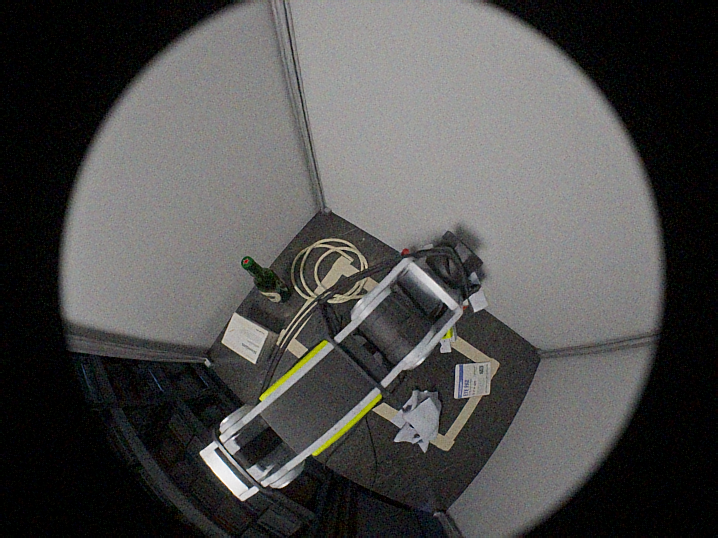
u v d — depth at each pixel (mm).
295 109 321
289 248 615
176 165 207
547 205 216
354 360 183
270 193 431
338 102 285
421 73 178
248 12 110
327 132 366
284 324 543
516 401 463
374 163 376
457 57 136
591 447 162
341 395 170
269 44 178
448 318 197
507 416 450
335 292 266
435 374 502
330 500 801
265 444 179
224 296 477
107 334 187
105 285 169
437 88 187
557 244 245
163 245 256
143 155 150
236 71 180
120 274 192
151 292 266
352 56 194
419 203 398
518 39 80
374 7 114
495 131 191
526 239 288
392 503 865
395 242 581
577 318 307
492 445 422
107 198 130
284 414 157
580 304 279
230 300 508
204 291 403
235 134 264
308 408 162
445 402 476
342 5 119
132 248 200
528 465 273
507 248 335
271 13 132
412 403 442
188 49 101
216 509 483
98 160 95
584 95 79
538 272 318
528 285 362
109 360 615
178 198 242
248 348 448
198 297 392
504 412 455
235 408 1016
